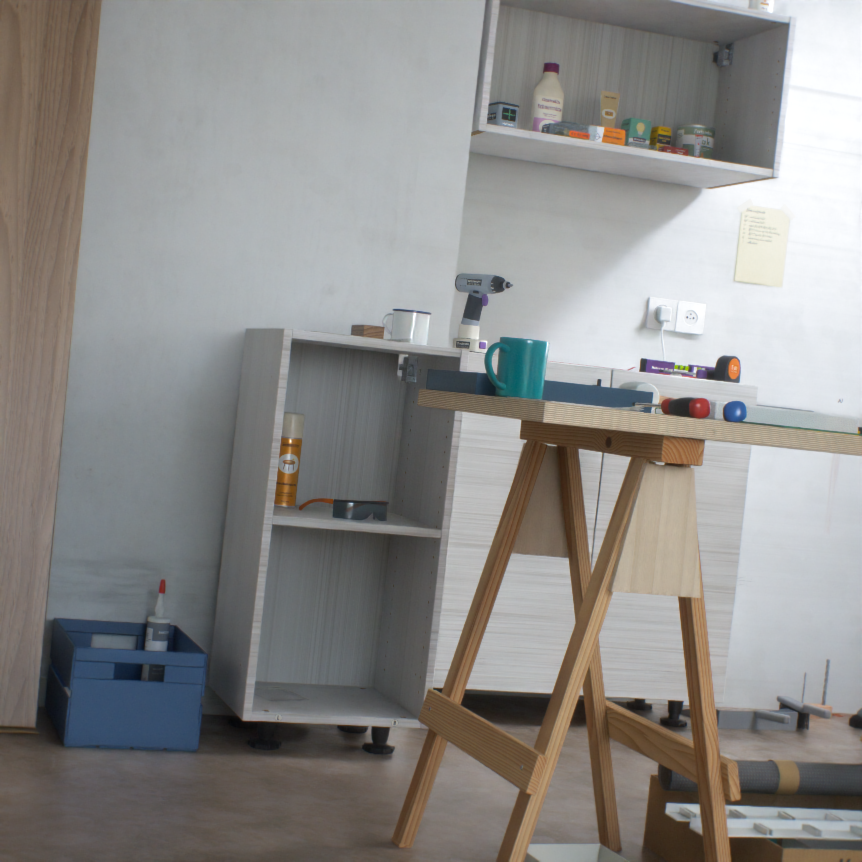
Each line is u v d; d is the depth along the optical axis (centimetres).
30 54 365.7
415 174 403.6
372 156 400.2
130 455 386.7
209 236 389.6
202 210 388.8
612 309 466.1
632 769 384.4
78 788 314.7
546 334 460.7
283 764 352.0
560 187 459.8
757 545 483.2
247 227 392.2
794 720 456.4
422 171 404.1
